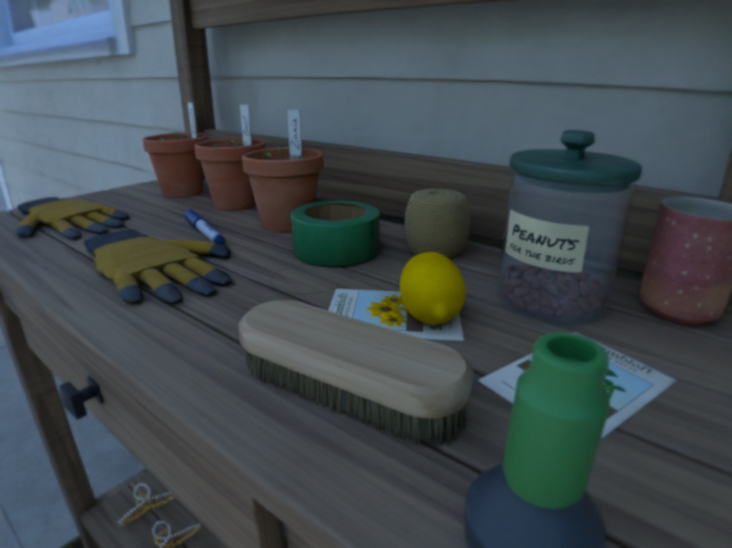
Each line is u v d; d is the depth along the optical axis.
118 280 0.448
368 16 0.673
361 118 0.737
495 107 0.599
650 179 0.509
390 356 0.283
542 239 0.375
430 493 0.240
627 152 0.516
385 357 0.282
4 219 0.686
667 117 0.483
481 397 0.311
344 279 0.484
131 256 0.496
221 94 0.940
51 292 0.456
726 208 0.390
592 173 0.341
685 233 0.364
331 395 0.297
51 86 1.489
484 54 0.583
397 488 0.243
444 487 0.244
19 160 1.937
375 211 0.539
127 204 0.754
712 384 0.319
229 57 0.886
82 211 0.659
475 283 0.475
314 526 0.225
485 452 0.266
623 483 0.243
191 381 0.327
